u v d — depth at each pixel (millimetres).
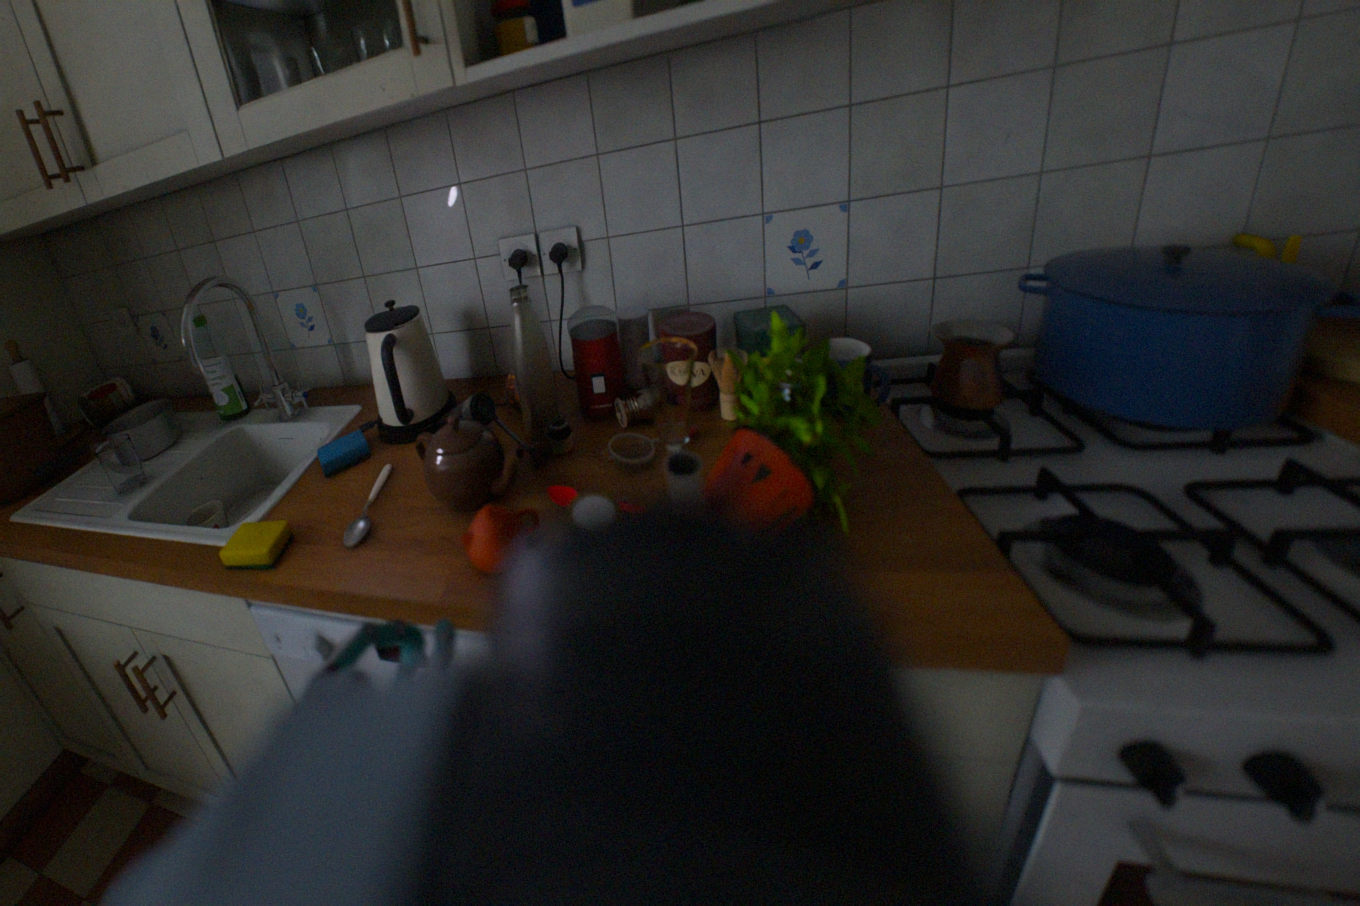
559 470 793
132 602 892
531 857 57
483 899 59
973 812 61
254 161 1028
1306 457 532
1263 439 551
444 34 641
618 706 68
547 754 67
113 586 894
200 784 1152
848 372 609
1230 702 366
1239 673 380
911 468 617
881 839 52
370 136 1051
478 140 990
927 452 680
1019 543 539
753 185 875
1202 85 651
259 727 935
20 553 935
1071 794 421
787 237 887
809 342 938
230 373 1223
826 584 85
